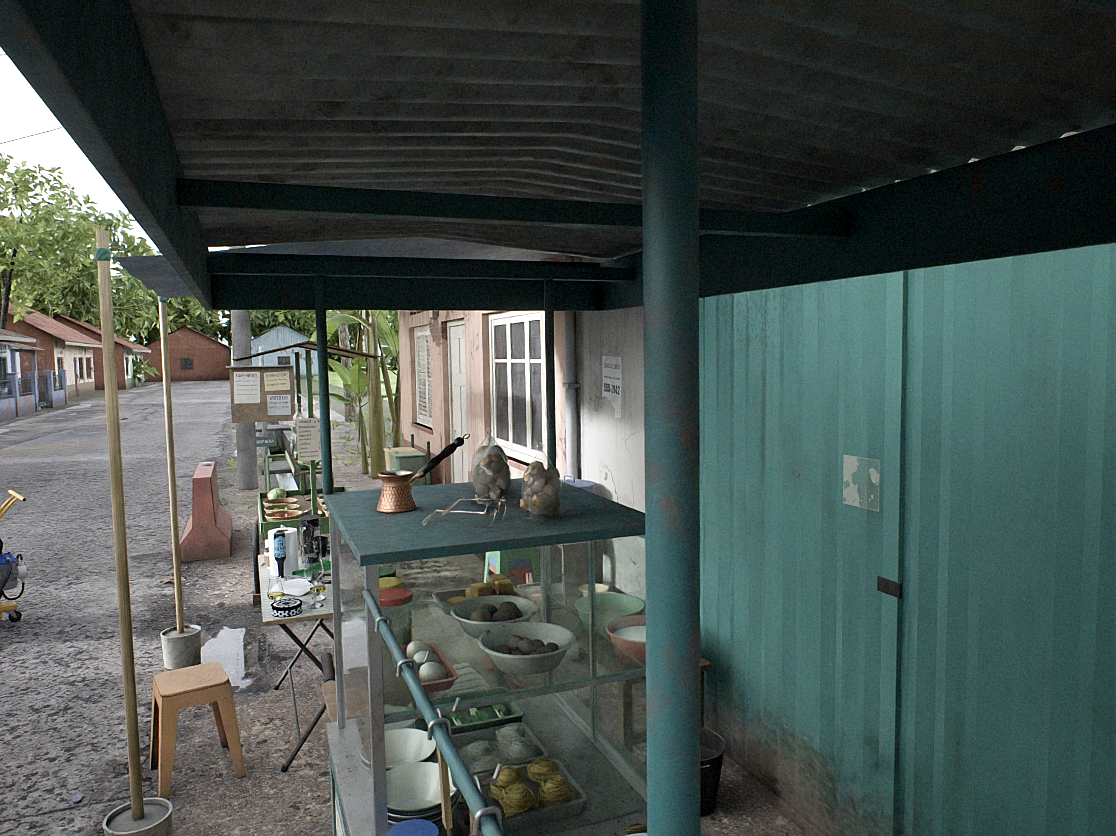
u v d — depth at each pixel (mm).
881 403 2586
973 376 2259
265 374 8540
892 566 2543
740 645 3399
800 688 3013
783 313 3015
